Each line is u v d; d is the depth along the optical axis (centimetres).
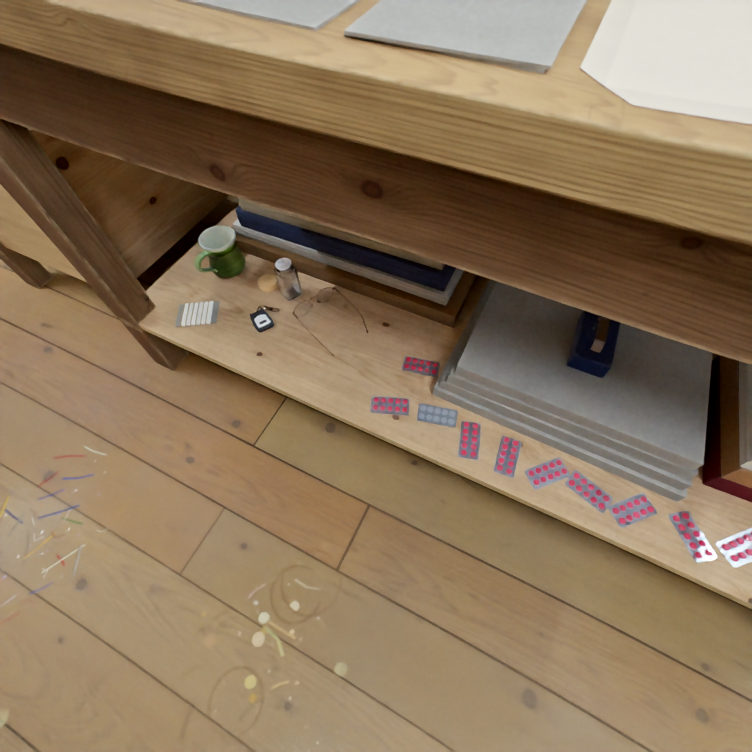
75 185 93.4
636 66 26.7
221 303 104.6
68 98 49.8
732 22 29.8
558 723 76.3
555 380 77.5
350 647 82.7
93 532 95.1
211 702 78.4
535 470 80.1
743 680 79.8
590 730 75.8
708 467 78.5
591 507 76.4
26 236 109.1
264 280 106.4
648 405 74.4
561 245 35.4
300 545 93.1
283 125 38.7
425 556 91.7
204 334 99.3
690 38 28.7
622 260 33.9
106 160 97.4
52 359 121.5
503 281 41.4
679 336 37.1
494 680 79.6
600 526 74.6
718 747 74.9
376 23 30.0
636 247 32.6
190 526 95.6
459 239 39.9
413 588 88.2
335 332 99.1
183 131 45.3
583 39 29.2
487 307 87.3
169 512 97.3
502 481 79.3
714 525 74.6
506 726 76.1
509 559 91.1
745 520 75.0
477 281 107.7
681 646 82.5
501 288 90.2
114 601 87.5
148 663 81.7
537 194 32.9
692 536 73.6
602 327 76.7
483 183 34.3
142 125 47.5
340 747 74.8
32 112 55.4
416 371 92.9
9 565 91.7
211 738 75.7
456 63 27.5
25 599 88.1
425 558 91.4
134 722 77.1
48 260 116.3
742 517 75.3
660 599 86.7
